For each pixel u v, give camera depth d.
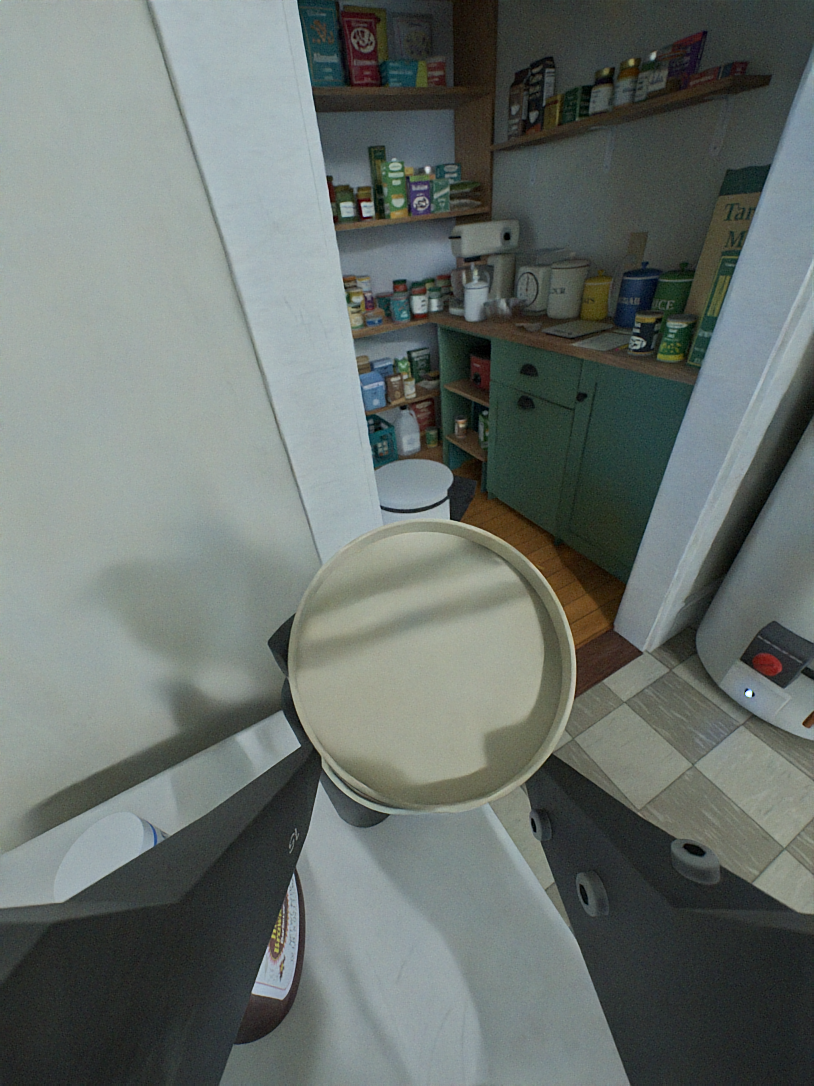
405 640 0.093
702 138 1.290
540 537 2.055
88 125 0.281
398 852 0.392
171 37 0.269
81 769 0.553
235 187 0.319
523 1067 0.290
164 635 0.509
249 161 0.315
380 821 0.401
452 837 0.397
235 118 0.300
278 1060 0.303
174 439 0.403
